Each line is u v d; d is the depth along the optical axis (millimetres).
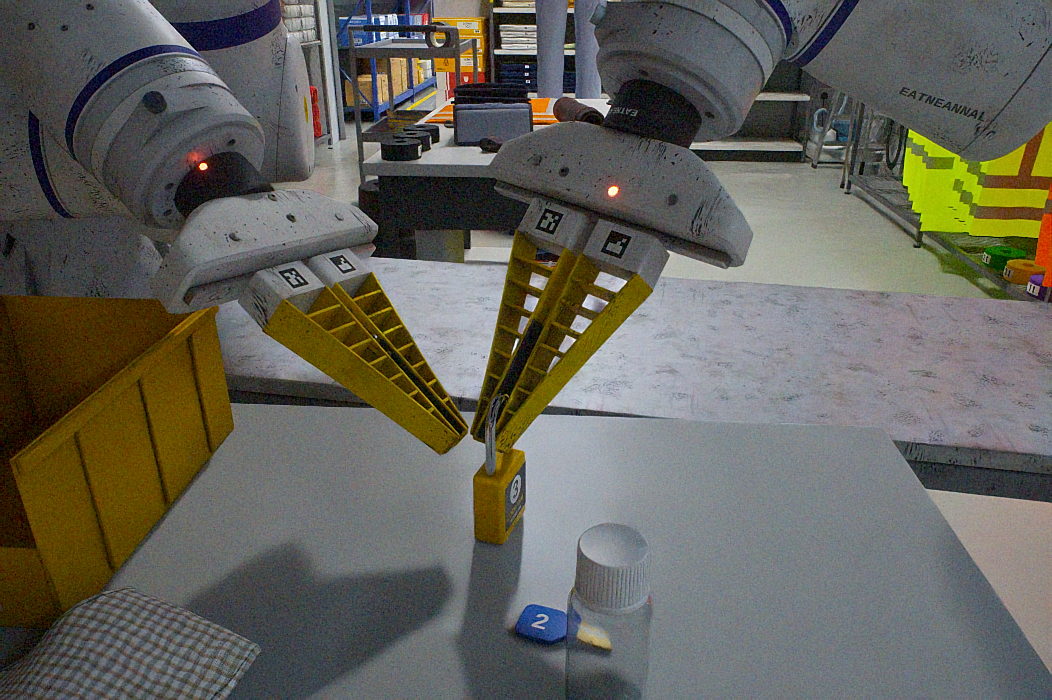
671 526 466
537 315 443
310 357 444
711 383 688
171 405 478
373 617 397
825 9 432
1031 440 601
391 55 3516
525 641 382
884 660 372
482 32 5718
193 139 446
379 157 1892
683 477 513
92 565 405
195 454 511
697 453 540
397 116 4289
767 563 435
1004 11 421
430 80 10021
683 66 412
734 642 382
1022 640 384
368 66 8219
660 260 430
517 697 352
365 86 7531
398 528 463
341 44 7387
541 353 440
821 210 4566
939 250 3852
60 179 562
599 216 447
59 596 379
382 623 393
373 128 3847
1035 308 857
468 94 2122
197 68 466
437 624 392
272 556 439
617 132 440
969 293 3294
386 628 390
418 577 424
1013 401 659
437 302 867
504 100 2109
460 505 484
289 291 436
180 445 491
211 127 450
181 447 492
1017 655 375
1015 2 422
